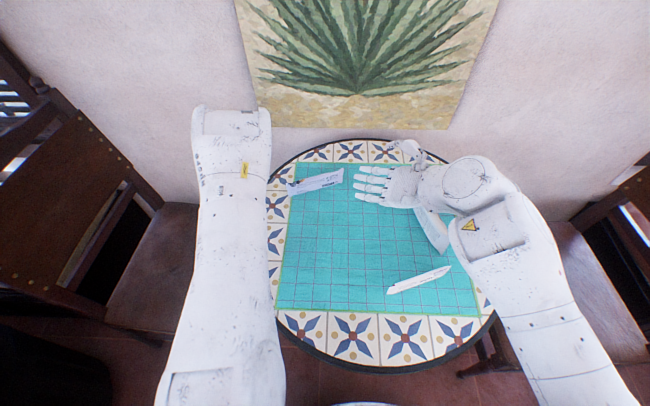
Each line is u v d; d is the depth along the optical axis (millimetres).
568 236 1045
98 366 1163
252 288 300
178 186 1258
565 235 1048
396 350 592
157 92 890
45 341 989
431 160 895
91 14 722
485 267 358
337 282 675
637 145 974
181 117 962
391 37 699
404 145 537
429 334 609
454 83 786
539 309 319
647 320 992
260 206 355
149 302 931
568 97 846
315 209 795
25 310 1242
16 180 698
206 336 271
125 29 747
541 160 1047
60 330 1328
